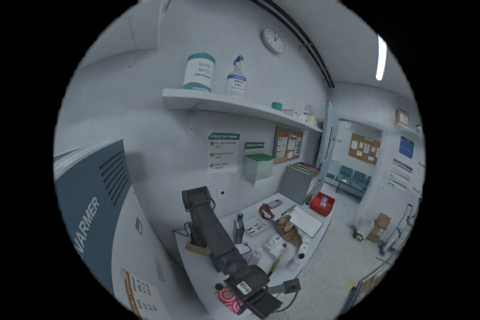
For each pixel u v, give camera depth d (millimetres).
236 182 725
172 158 447
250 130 661
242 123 612
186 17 185
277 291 126
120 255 78
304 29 453
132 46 121
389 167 606
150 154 380
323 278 529
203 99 245
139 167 360
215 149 563
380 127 711
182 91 205
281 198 988
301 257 306
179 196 516
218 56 395
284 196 1021
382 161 748
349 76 848
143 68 233
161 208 466
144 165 373
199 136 495
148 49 198
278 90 697
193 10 167
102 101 160
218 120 524
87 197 52
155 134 372
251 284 104
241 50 439
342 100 1261
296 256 337
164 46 235
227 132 575
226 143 591
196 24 242
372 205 859
